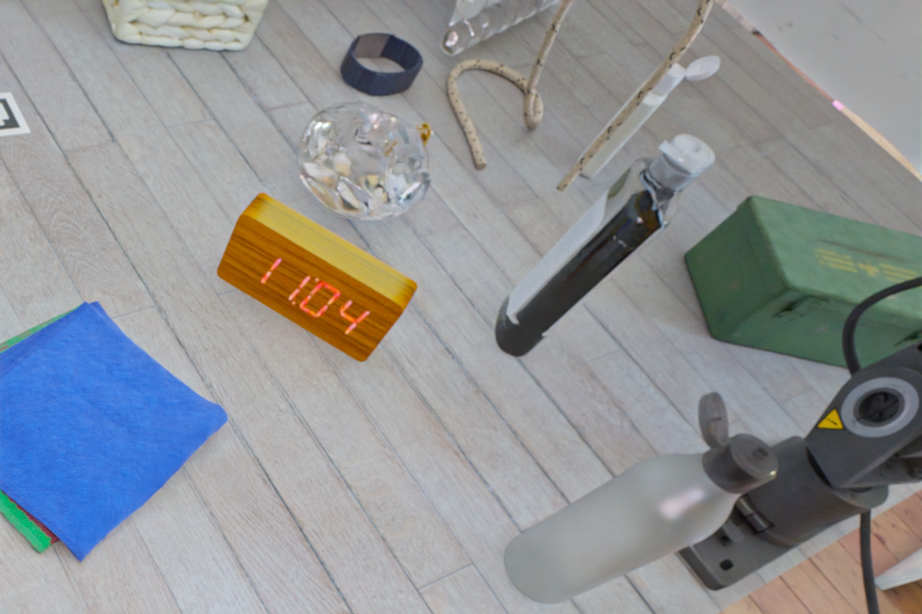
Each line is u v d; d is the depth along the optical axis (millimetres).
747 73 827
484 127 693
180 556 444
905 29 772
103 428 453
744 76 823
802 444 488
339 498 483
